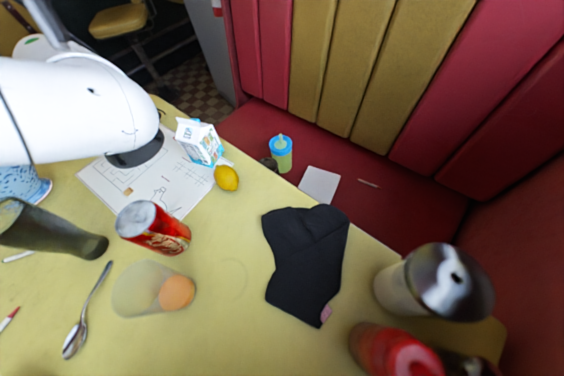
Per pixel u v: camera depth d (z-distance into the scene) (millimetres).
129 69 1992
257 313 320
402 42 494
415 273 203
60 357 319
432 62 480
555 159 451
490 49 409
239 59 898
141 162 510
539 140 439
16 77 214
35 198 483
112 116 275
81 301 359
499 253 421
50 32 194
